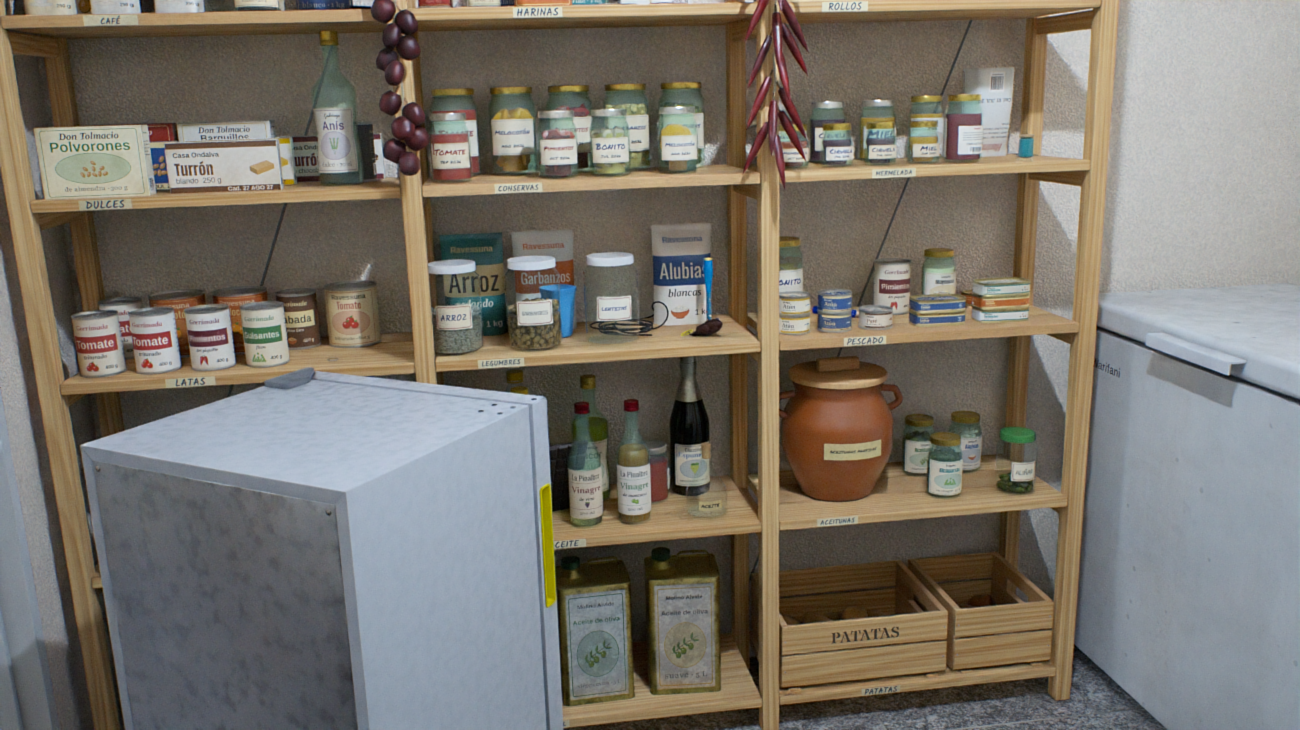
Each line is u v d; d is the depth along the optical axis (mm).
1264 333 1979
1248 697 1921
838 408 2189
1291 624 1804
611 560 2318
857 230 2377
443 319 2008
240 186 1924
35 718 1939
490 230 2263
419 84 2124
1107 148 2084
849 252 2386
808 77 2285
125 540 1504
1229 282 2536
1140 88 2395
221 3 2090
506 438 1588
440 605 1476
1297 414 1760
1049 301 2481
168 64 2102
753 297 2378
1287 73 2436
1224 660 1980
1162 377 2113
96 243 2135
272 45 2121
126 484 1476
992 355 2492
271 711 1444
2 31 1772
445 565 1479
